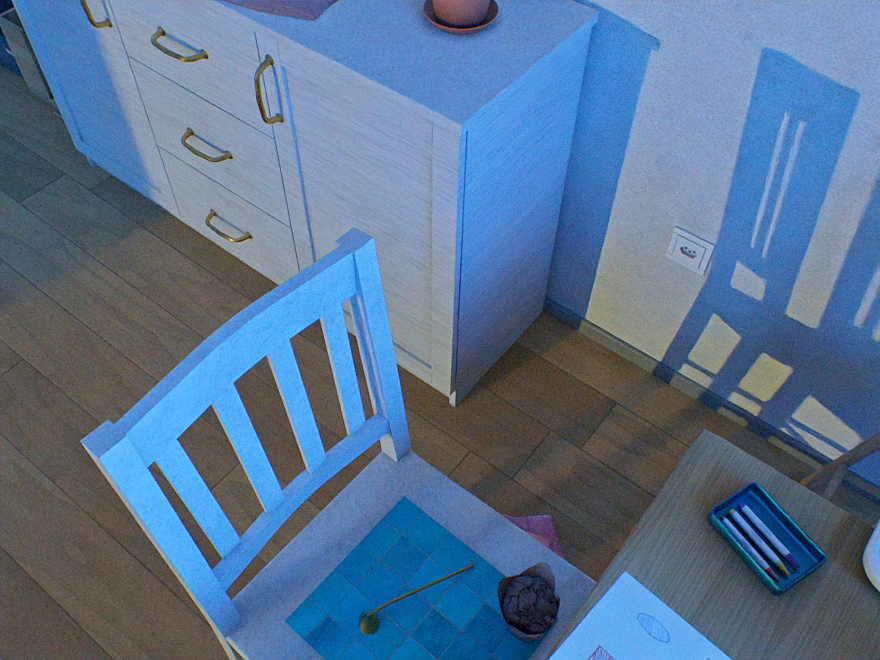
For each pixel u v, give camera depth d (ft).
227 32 4.975
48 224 7.574
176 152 6.494
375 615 3.836
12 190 7.844
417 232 5.097
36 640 5.294
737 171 4.910
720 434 6.259
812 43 4.145
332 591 3.976
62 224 7.574
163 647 5.273
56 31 6.540
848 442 5.749
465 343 5.853
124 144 7.114
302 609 3.922
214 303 7.012
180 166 6.613
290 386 3.492
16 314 6.925
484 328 6.015
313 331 6.836
